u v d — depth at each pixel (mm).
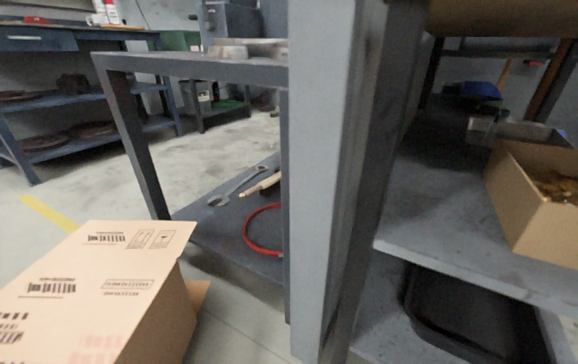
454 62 2446
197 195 1474
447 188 565
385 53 284
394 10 263
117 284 583
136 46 2343
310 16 291
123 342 471
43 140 1640
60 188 1511
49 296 553
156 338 575
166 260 648
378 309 673
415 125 1015
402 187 565
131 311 525
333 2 273
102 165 1800
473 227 444
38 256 1036
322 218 425
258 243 879
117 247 687
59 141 1695
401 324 638
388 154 335
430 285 741
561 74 993
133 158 803
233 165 1845
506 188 464
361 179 372
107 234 733
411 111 1450
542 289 332
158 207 910
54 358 446
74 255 659
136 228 758
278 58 523
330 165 369
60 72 1923
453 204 508
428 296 708
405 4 256
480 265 366
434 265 384
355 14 273
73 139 1809
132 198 1431
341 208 469
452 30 718
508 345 595
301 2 289
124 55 597
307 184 407
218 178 1663
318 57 308
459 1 271
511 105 2385
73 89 1694
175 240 714
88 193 1468
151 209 911
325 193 397
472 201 519
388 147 331
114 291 567
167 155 1982
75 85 1676
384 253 856
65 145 1704
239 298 885
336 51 294
